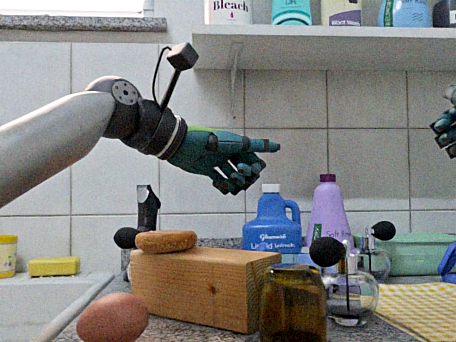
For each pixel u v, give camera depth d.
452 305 0.646
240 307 0.535
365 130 1.068
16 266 0.995
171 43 1.046
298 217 0.932
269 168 1.047
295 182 1.050
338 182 1.058
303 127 1.056
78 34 1.030
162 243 0.603
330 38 0.844
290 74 1.059
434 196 1.075
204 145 0.559
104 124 0.473
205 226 1.030
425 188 1.074
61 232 1.005
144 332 0.549
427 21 0.926
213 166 0.618
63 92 1.017
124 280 0.871
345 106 1.066
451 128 0.520
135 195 1.021
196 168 0.596
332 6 0.949
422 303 0.659
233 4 0.895
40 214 1.003
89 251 1.008
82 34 1.031
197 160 0.578
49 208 1.005
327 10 0.954
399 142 1.073
